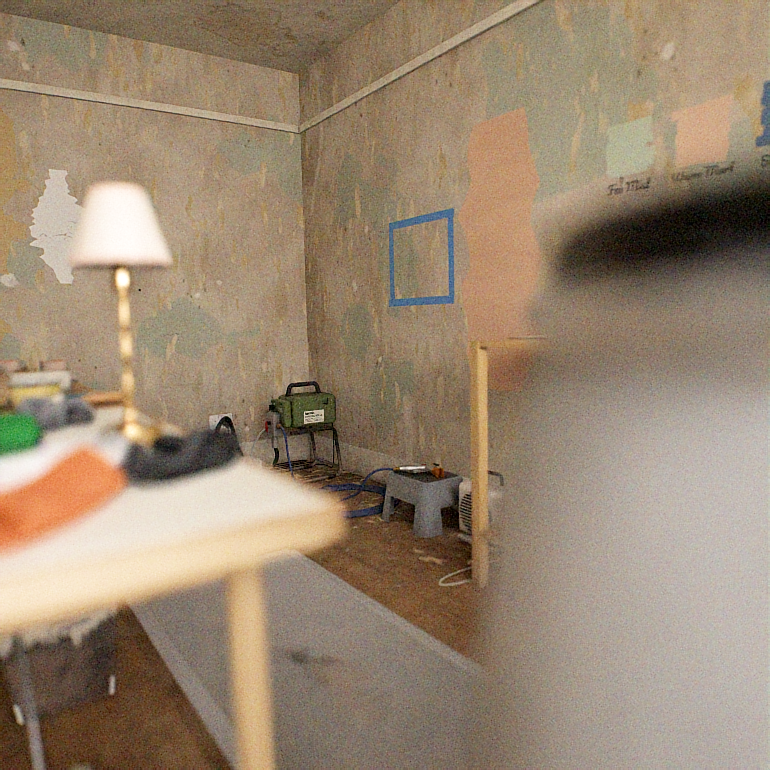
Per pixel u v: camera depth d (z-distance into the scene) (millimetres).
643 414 194
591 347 230
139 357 3405
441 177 2823
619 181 2078
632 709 177
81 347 3225
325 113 3574
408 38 2933
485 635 291
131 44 3254
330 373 3806
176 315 3510
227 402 3726
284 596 2023
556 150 2282
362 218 3382
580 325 214
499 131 2506
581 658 200
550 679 214
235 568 718
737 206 167
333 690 1490
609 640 189
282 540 574
